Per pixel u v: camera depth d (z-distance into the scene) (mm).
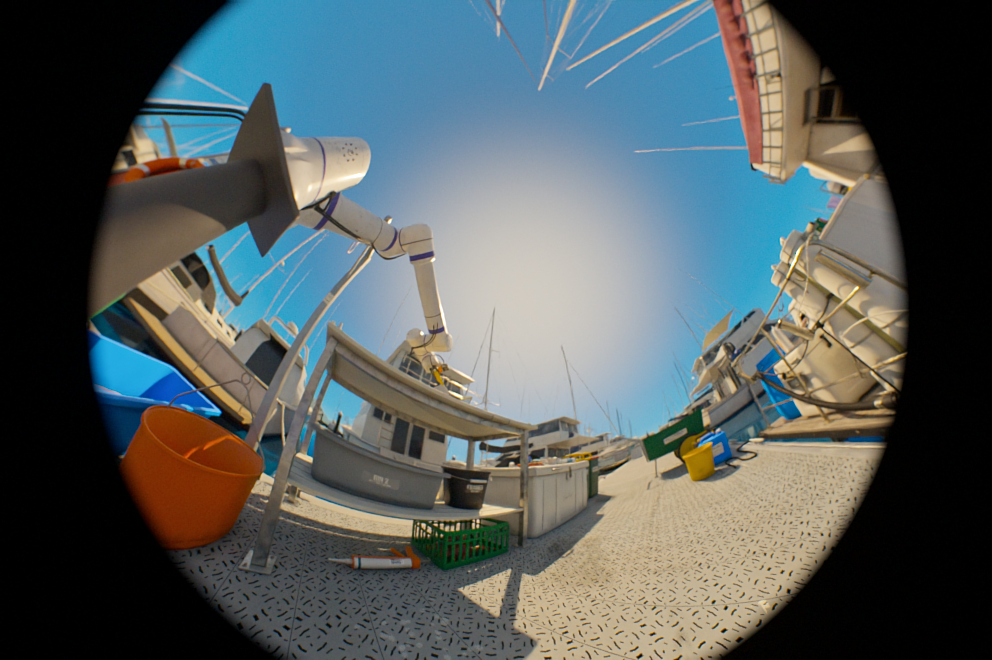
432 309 922
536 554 314
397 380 665
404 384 680
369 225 554
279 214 108
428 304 908
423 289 878
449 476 599
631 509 535
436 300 926
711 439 533
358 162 248
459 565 216
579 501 947
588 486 1364
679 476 637
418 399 690
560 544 376
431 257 841
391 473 453
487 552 345
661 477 909
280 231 126
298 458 268
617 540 252
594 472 1613
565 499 876
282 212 108
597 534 379
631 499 728
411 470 505
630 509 541
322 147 131
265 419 255
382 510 270
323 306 854
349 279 1110
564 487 965
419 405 847
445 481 700
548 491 849
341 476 298
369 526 317
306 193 156
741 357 584
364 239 552
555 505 786
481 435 1216
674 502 315
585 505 952
